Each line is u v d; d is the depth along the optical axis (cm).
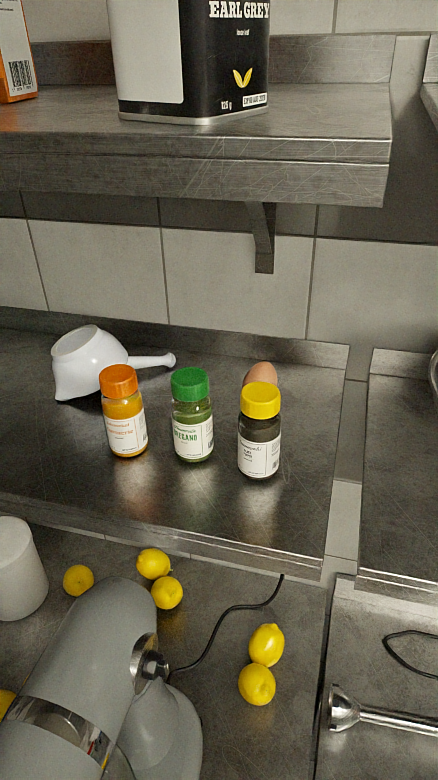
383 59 47.9
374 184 25.7
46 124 31.1
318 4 47.4
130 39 28.6
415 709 81.0
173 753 73.8
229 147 26.6
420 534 46.3
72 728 49.7
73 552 107.6
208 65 27.4
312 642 90.4
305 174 26.4
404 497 50.0
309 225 59.6
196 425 51.2
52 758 47.6
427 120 50.4
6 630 93.6
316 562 44.8
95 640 56.5
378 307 63.2
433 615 93.0
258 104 31.7
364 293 62.7
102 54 54.1
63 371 61.8
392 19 46.5
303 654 88.7
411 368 66.0
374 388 65.2
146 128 28.7
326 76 49.9
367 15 46.9
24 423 61.1
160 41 27.5
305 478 52.5
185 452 53.5
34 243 71.4
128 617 59.6
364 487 51.3
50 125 30.7
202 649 89.9
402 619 93.5
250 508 49.4
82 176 29.7
